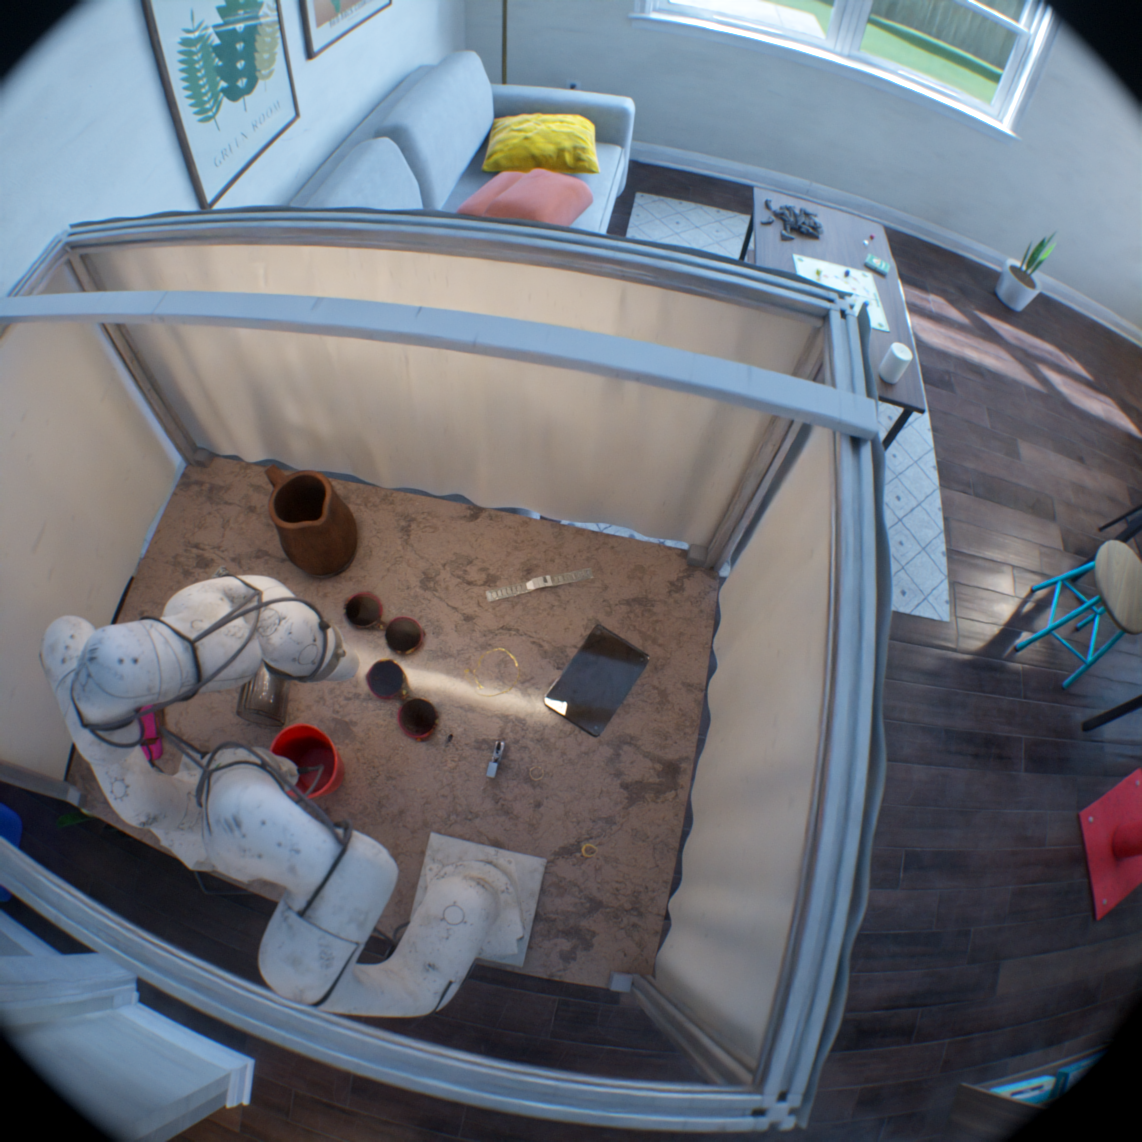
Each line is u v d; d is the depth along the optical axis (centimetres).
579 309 72.4
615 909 88.2
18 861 32.8
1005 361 250.2
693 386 51.7
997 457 223.5
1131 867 148.7
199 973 31.7
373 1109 122.3
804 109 245.3
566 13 224.5
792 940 36.6
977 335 255.9
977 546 204.6
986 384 241.4
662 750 99.3
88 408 86.0
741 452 88.8
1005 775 168.6
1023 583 199.1
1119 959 133.6
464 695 101.8
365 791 94.3
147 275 75.9
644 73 248.9
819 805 40.8
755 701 78.0
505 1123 123.4
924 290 266.1
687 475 97.0
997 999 134.8
